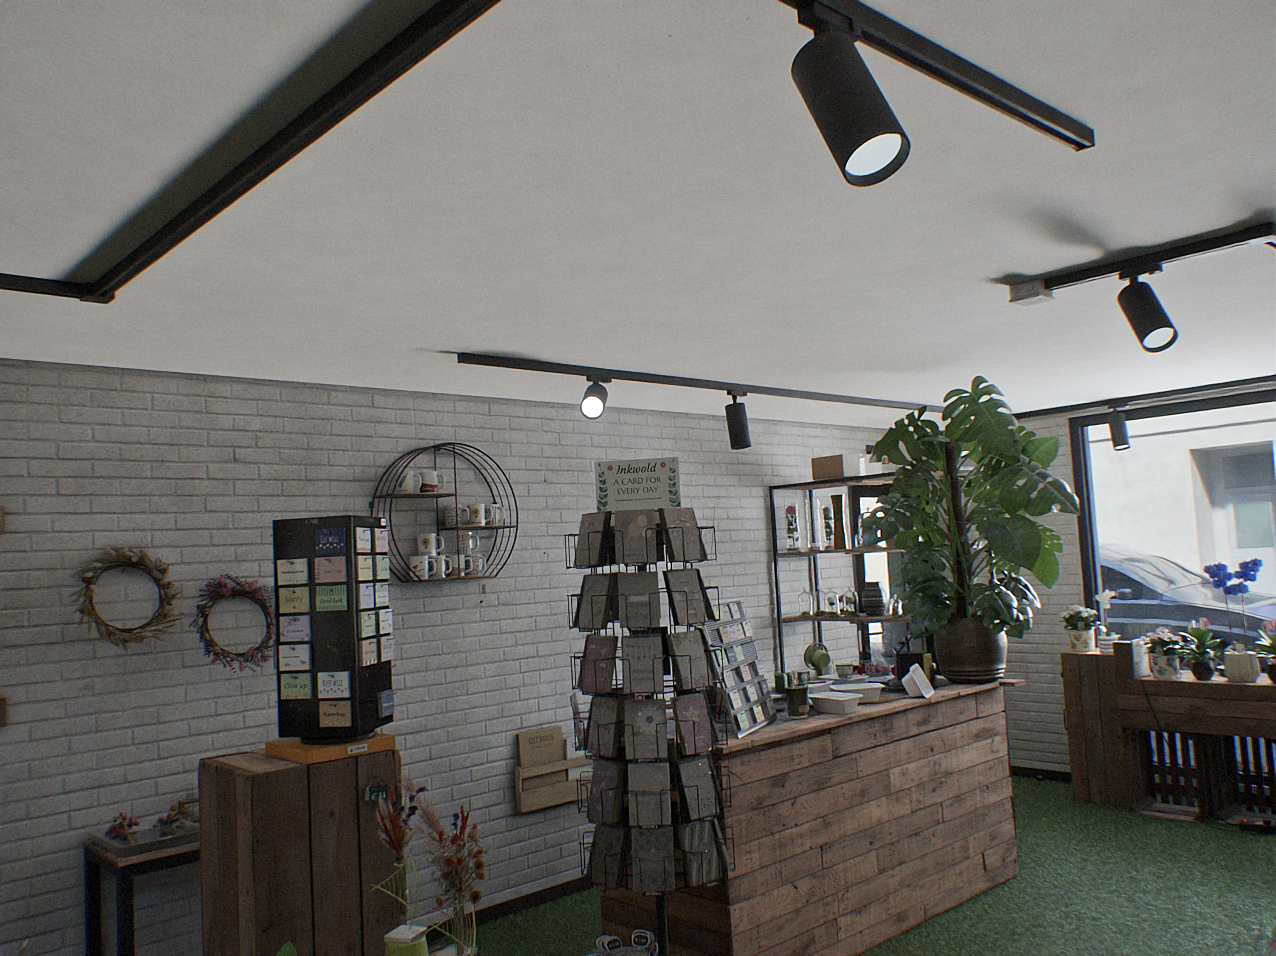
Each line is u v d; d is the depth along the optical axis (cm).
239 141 188.6
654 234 255.7
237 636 395.1
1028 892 456.6
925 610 476.9
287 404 417.2
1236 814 559.4
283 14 147.1
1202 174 234.1
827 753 393.8
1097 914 426.1
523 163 206.2
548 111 183.2
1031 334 406.3
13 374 352.1
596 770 325.4
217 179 205.8
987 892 459.0
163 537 380.2
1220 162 227.0
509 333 355.0
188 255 252.2
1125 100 191.9
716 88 177.8
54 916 345.8
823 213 246.8
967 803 455.9
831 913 387.1
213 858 241.9
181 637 381.3
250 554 401.3
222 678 389.9
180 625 381.5
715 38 160.6
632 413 545.0
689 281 300.9
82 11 143.5
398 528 445.8
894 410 610.6
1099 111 196.2
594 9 150.3
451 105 178.7
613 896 396.6
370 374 414.1
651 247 266.2
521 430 495.0
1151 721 565.8
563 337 365.9
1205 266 316.0
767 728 384.9
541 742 482.4
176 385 388.5
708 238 261.3
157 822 341.4
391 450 446.8
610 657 319.6
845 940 391.4
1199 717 547.9
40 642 350.2
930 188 233.5
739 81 175.6
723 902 356.0
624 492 341.5
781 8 152.8
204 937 245.6
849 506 666.0
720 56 166.5
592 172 212.9
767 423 618.5
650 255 273.1
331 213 228.5
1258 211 263.8
